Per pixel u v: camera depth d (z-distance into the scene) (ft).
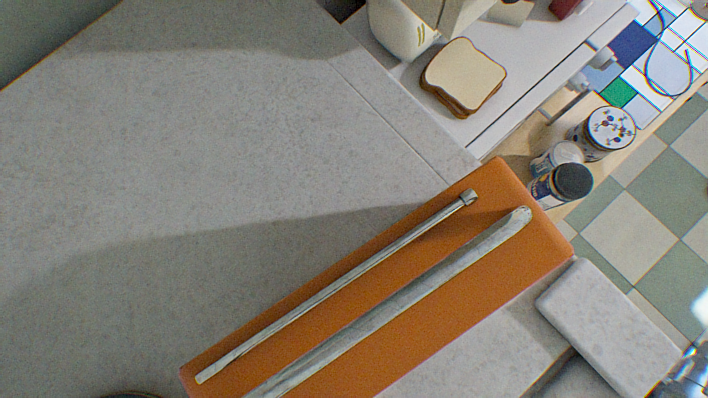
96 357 1.091
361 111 1.215
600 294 1.029
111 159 1.218
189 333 1.094
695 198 5.774
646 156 5.943
